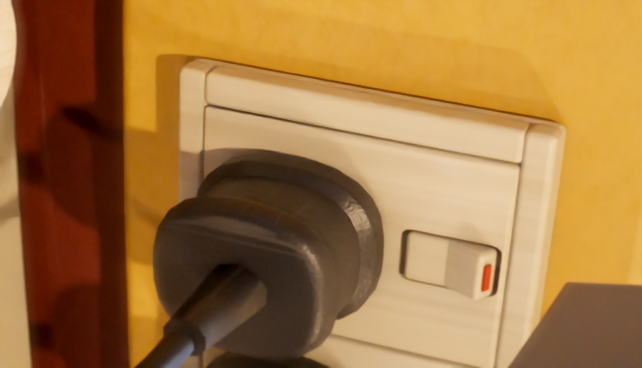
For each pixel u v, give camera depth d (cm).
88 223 33.2
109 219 33.0
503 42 26.4
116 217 32.9
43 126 32.8
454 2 26.5
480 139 26.2
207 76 27.9
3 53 11.1
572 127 26.5
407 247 27.4
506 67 26.6
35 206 33.7
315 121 27.3
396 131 26.8
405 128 26.7
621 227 26.8
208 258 25.9
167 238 26.1
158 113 29.7
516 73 26.5
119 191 32.6
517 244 26.6
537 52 26.2
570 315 8.8
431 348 28.0
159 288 26.6
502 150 26.1
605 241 27.0
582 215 27.0
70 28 31.6
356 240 26.7
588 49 25.9
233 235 25.5
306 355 29.2
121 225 32.9
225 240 25.6
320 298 25.4
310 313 25.5
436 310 27.7
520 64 26.4
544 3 25.9
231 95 27.8
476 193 26.5
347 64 27.7
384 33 27.2
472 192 26.6
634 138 26.1
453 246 26.9
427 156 26.7
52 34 31.8
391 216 27.4
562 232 27.2
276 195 26.4
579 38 25.9
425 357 28.2
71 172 32.9
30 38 32.1
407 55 27.2
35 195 33.6
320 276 25.2
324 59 27.9
